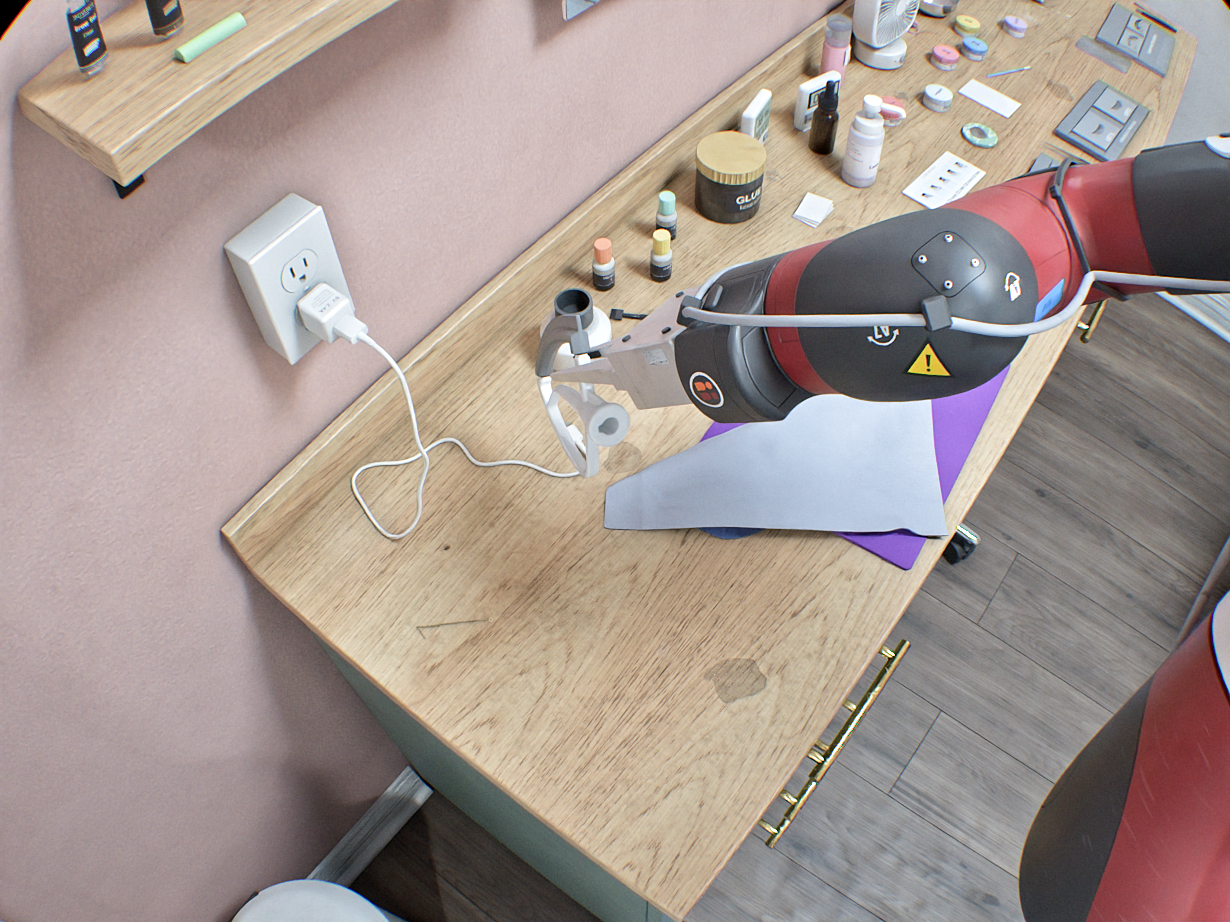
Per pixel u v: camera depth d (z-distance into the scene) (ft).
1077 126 3.840
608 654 2.607
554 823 2.359
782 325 1.484
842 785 4.961
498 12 2.387
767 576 2.727
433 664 2.594
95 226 1.728
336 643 2.627
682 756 2.451
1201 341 6.651
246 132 1.945
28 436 1.842
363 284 2.591
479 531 2.816
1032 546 5.714
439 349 2.983
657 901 2.249
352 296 2.580
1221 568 1.144
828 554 2.761
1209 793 0.956
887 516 2.795
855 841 4.791
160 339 2.066
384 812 4.725
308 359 2.566
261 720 3.328
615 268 3.377
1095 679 5.223
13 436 1.800
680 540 2.793
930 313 1.351
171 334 2.088
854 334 1.486
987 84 4.062
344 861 4.595
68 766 2.465
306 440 2.748
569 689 2.554
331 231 2.367
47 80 1.314
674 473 2.848
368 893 4.659
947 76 4.081
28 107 1.314
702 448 2.859
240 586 2.831
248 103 1.899
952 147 3.776
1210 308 6.662
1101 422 6.222
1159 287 1.566
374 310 2.694
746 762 2.439
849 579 2.717
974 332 1.363
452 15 2.256
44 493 1.964
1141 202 1.471
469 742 2.475
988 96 3.989
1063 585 5.563
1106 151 3.766
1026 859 1.265
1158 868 1.009
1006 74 4.124
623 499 2.851
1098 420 6.231
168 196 1.860
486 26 2.385
